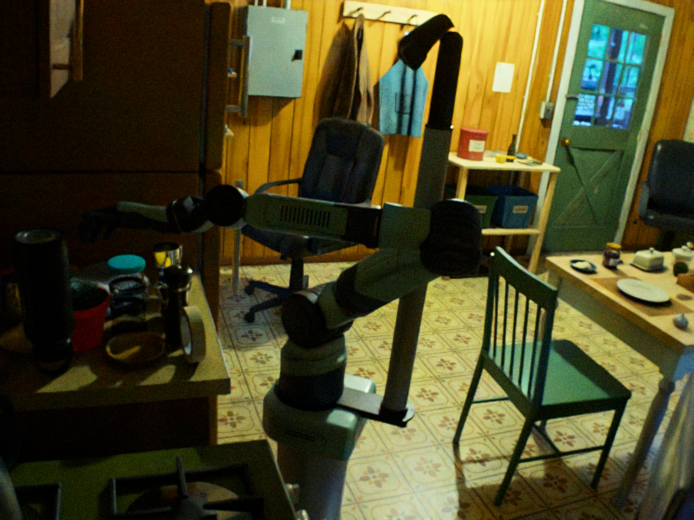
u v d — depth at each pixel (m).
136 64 1.343
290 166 3.797
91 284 1.162
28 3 0.758
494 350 2.190
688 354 1.831
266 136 3.669
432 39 0.936
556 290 1.765
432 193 1.055
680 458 1.290
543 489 2.171
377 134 3.116
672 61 4.542
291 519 0.836
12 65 0.781
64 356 1.009
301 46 3.422
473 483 2.178
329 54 3.603
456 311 3.609
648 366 3.162
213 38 1.382
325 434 1.194
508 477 2.022
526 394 1.973
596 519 2.029
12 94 0.796
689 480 1.199
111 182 1.427
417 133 3.894
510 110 4.193
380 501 2.048
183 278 1.136
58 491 0.805
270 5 3.371
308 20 3.479
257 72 3.395
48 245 0.913
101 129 1.372
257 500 0.815
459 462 2.288
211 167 1.502
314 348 1.194
